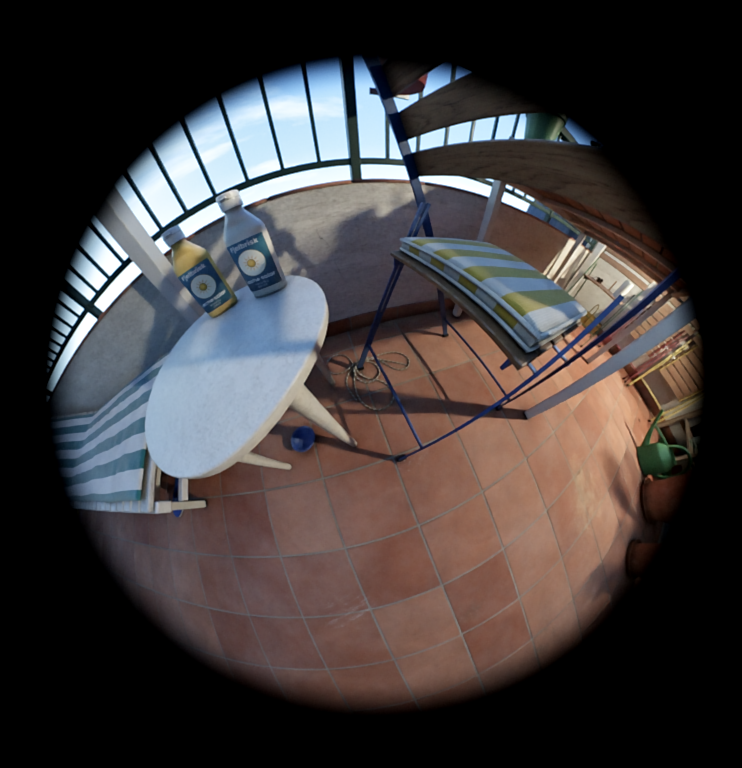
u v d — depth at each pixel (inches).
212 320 8.77
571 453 17.21
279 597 10.21
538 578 8.93
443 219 16.62
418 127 3.41
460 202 14.26
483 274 6.92
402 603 10.55
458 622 8.10
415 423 22.49
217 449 4.38
